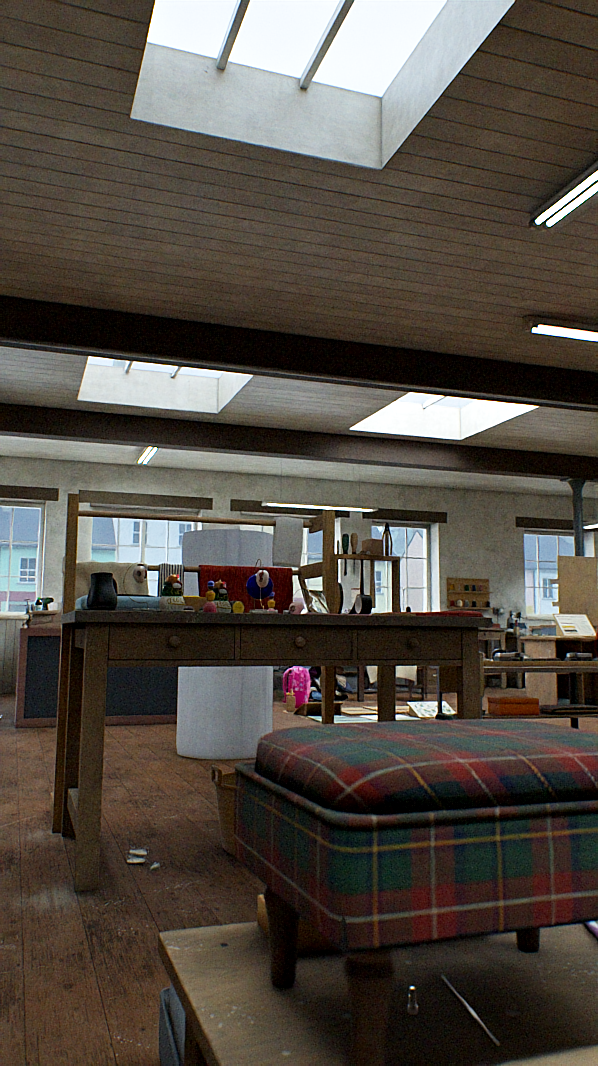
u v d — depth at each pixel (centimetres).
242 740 517.8
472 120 361.6
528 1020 81.0
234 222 452.0
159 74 369.9
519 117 359.3
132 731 653.1
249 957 95.3
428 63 358.1
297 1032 77.9
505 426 889.5
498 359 673.4
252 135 381.0
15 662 1040.6
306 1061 72.7
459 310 571.7
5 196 428.8
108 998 181.2
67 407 830.5
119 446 1004.0
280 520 391.7
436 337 624.7
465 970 92.5
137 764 492.9
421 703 799.2
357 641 292.2
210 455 1049.6
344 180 409.4
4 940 214.4
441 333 615.6
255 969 92.0
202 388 845.7
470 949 98.6
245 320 593.3
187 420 875.4
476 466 981.0
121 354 572.7
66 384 753.2
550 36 311.7
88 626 263.1
